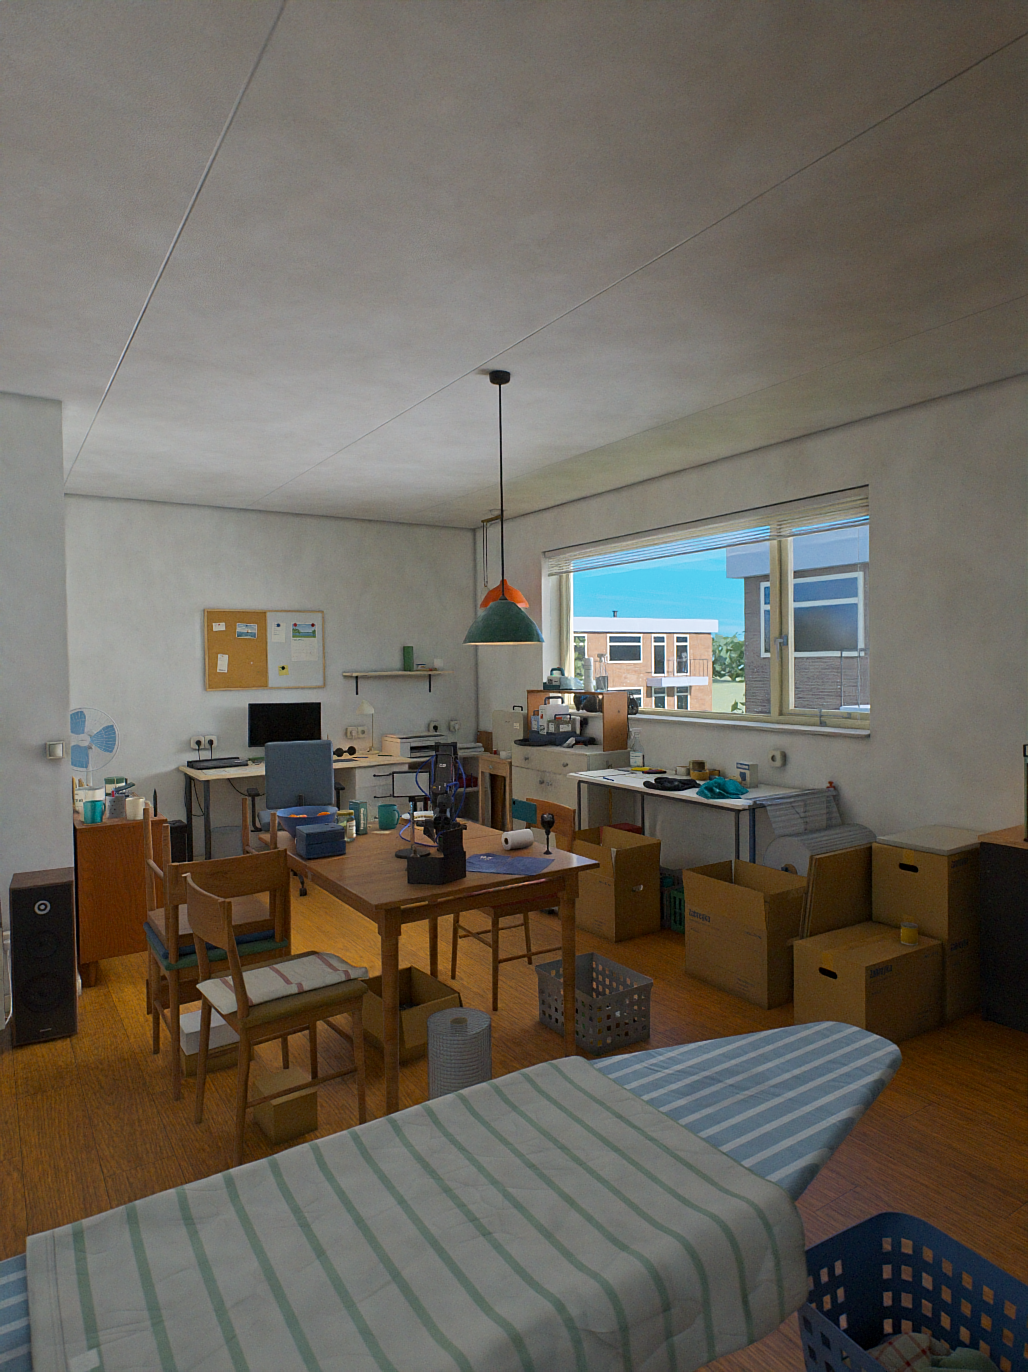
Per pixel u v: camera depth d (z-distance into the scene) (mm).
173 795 5871
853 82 1662
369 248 2299
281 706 6134
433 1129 1004
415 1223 837
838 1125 1009
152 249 2286
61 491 3576
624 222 2182
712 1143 973
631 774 5020
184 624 5900
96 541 5585
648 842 4459
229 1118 2636
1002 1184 2251
